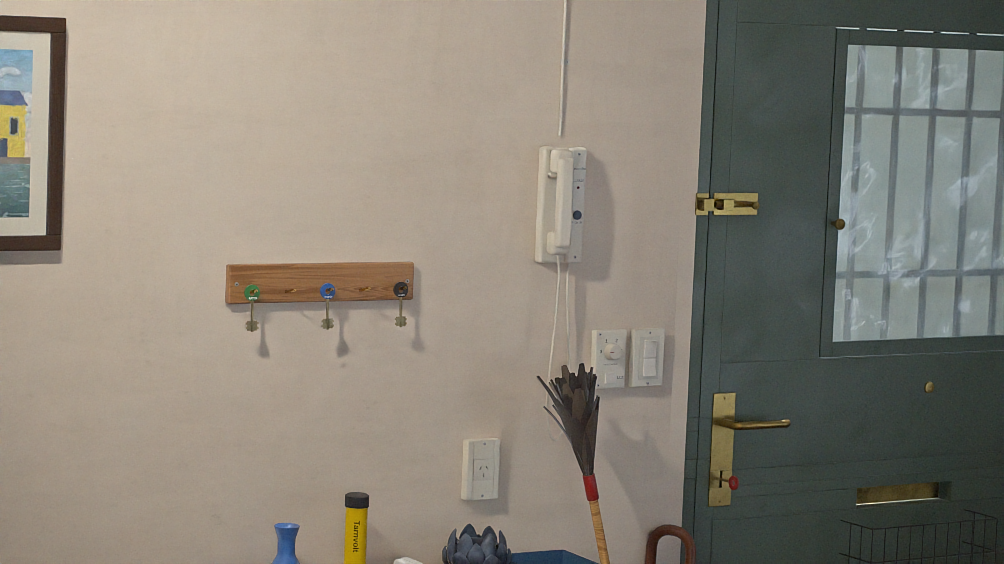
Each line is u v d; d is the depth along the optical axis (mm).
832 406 5231
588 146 4844
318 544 4624
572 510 4911
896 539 5360
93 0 4287
